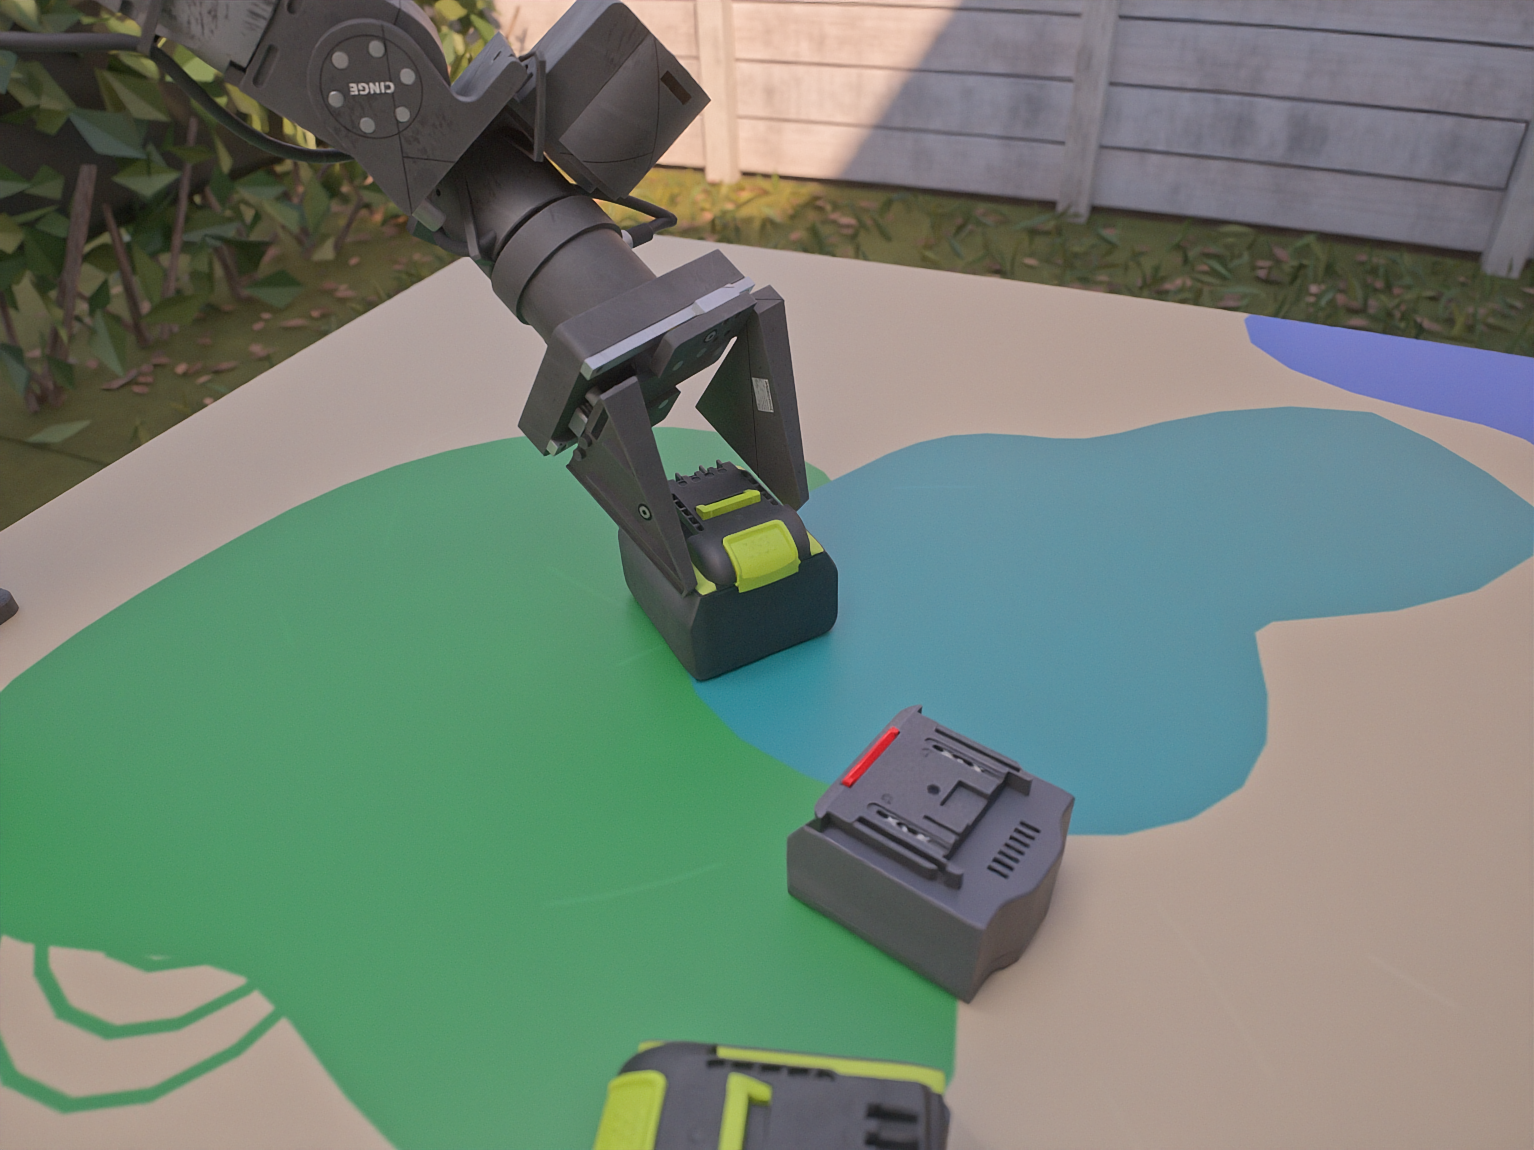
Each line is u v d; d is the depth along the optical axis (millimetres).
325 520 600
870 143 3305
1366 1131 309
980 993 353
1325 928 367
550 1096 329
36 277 2225
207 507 616
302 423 696
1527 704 451
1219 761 432
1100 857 396
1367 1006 342
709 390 491
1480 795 411
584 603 531
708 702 471
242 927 382
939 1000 351
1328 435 641
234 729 465
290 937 378
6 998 358
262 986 362
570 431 446
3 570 571
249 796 433
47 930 381
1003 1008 348
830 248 2880
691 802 425
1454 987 345
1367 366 715
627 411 399
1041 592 526
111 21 2162
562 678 486
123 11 354
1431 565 533
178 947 375
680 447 652
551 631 514
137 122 2302
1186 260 2738
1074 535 564
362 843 412
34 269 2140
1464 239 2787
